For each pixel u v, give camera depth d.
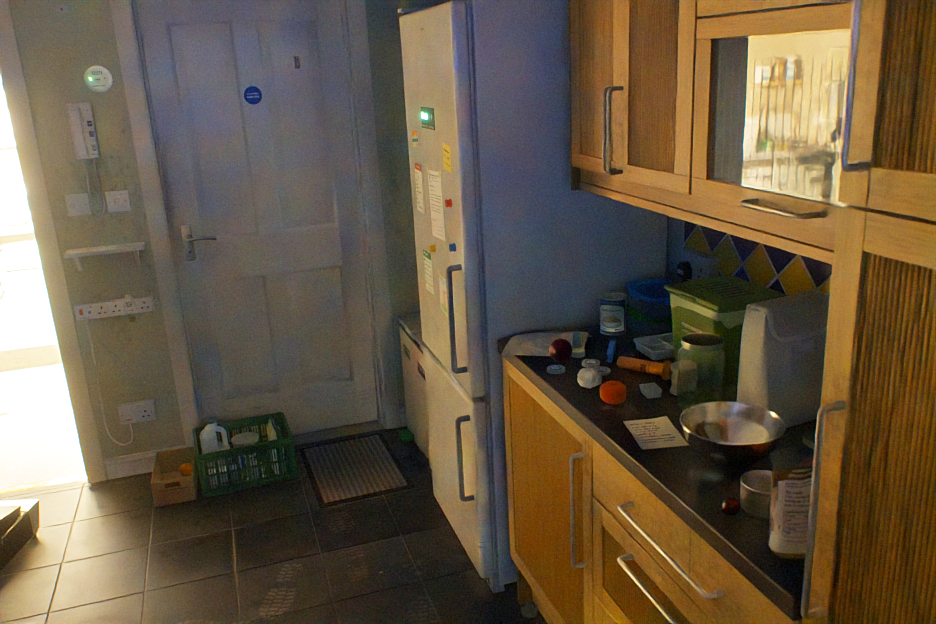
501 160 2.294
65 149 3.229
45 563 3.021
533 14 2.208
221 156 3.507
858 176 0.985
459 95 2.209
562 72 2.278
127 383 3.550
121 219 3.362
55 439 4.067
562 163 2.352
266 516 3.260
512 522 2.533
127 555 3.044
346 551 2.995
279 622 2.629
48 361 5.135
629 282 2.425
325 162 3.654
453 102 2.227
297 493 3.424
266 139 3.541
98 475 3.605
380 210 3.668
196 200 3.531
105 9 3.140
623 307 2.352
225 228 3.595
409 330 3.503
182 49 3.348
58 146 3.219
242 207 3.591
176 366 3.579
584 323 2.520
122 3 3.138
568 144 2.342
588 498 1.926
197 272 3.604
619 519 1.776
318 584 2.812
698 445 1.573
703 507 1.459
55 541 3.163
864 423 1.042
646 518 1.652
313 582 2.825
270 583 2.832
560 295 2.467
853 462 1.068
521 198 2.343
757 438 1.655
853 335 1.030
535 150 2.316
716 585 1.429
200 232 3.570
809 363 1.731
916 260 0.920
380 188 3.641
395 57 3.521
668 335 2.269
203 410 3.782
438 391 2.872
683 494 1.505
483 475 2.560
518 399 2.330
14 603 2.798
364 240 3.761
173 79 3.364
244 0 3.365
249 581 2.849
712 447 1.546
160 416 3.634
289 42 3.466
